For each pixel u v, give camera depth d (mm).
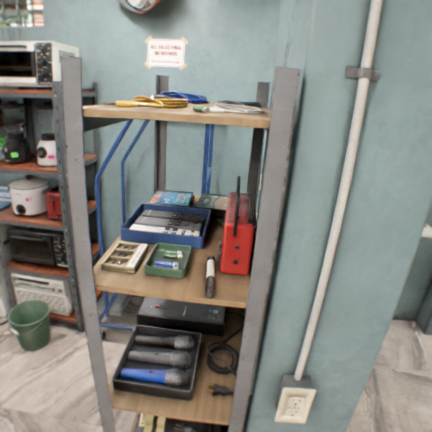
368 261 555
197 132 2076
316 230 541
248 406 753
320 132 484
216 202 1010
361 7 416
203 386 811
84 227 551
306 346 611
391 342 2228
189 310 1031
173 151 2132
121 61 1946
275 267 578
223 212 954
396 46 429
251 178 1120
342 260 558
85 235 557
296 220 538
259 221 522
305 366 654
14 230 1941
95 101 2006
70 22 1876
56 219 1877
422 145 476
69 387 1692
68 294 2108
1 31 1918
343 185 493
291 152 521
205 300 590
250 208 700
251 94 1966
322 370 655
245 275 675
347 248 549
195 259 724
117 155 2170
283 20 793
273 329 623
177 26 1851
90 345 653
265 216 518
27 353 1880
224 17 1814
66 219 1813
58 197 1830
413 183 499
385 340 2248
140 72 1964
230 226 633
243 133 2056
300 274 574
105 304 1949
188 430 936
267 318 617
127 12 1837
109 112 481
